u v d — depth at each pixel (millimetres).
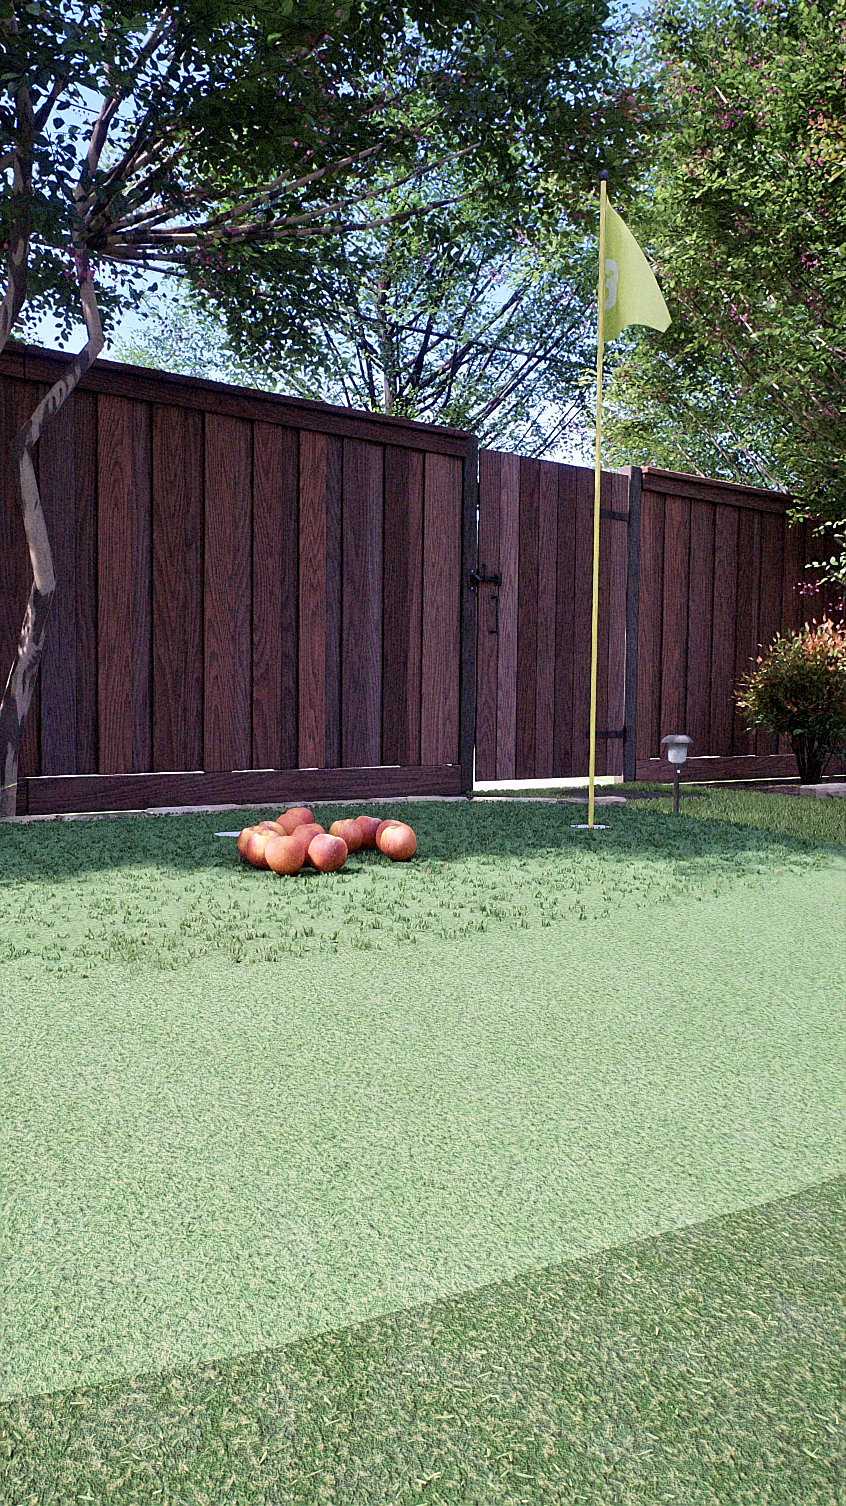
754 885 1969
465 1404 650
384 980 1319
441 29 3446
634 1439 633
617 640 6123
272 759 4892
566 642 5897
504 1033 1190
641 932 1599
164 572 4548
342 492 5044
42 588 3544
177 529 4571
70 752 4355
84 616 4381
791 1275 798
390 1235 811
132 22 2393
